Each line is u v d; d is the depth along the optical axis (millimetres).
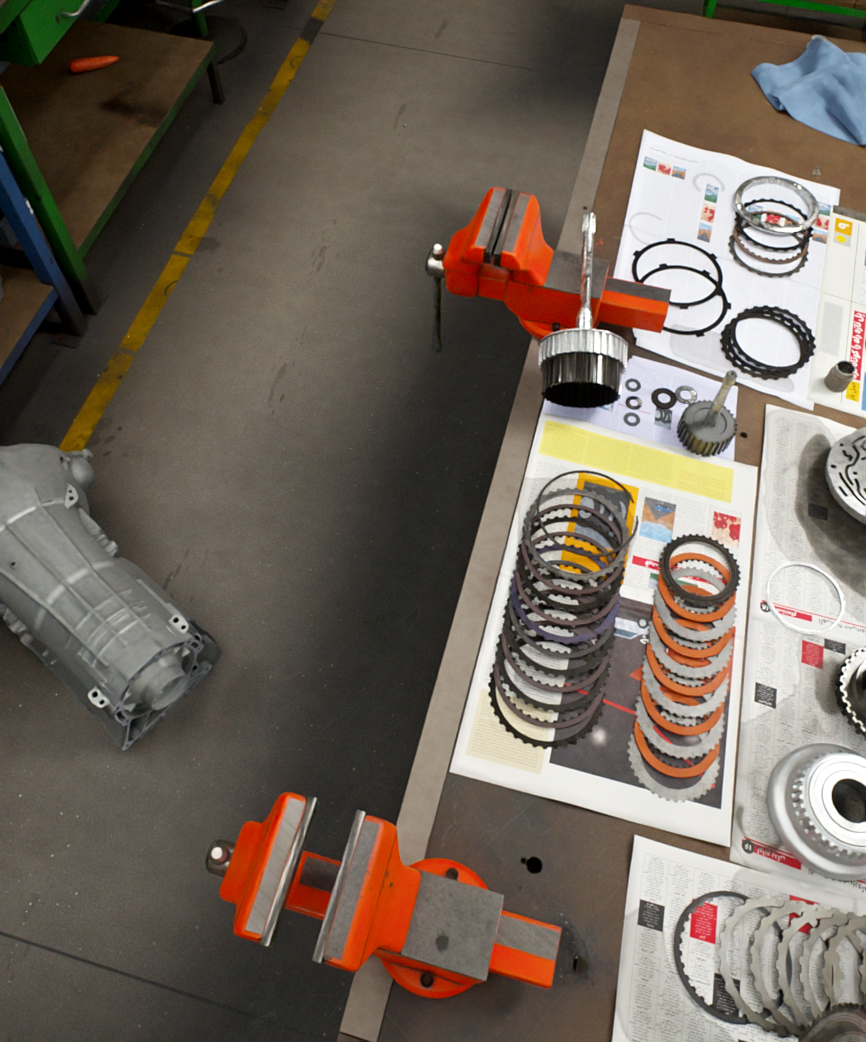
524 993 1033
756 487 1382
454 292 1530
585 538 1332
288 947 1810
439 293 1597
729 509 1361
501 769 1161
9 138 2111
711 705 1200
